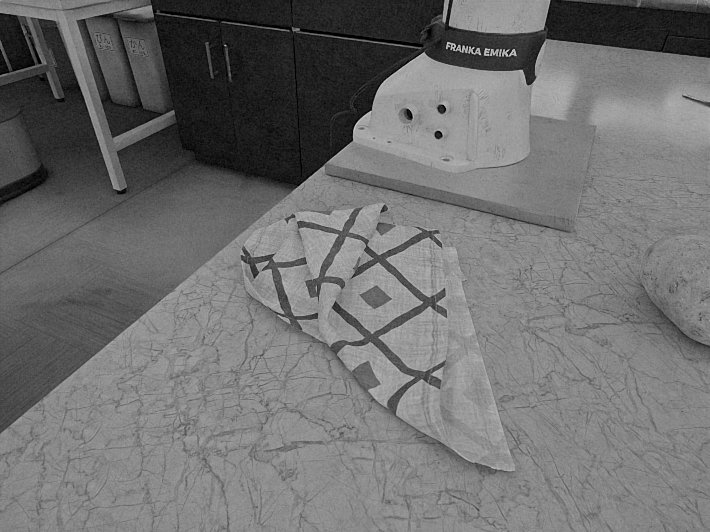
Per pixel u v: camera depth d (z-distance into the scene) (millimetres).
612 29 1286
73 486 271
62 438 294
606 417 313
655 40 1260
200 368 339
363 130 624
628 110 767
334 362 345
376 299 391
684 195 550
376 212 447
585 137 641
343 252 406
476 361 347
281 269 409
